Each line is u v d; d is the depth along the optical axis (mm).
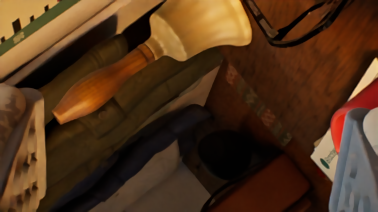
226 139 2045
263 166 1929
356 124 105
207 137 2060
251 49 710
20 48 1015
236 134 2086
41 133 107
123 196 1795
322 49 599
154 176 1825
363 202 96
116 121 1152
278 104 739
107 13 1100
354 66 574
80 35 1090
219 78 1995
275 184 1916
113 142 1233
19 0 893
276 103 741
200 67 1229
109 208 1783
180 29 669
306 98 679
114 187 1652
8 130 98
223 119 2174
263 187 1911
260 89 752
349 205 102
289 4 597
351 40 554
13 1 884
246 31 679
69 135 1095
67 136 1094
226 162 2040
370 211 95
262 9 640
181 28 669
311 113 690
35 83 1116
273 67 695
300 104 698
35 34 1012
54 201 1334
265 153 2068
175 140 1838
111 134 1196
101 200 1641
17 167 96
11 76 1067
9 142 97
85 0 1036
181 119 1705
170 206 2861
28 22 962
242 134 2123
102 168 1593
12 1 882
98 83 660
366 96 373
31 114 103
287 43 530
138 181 1808
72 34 1088
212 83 2033
